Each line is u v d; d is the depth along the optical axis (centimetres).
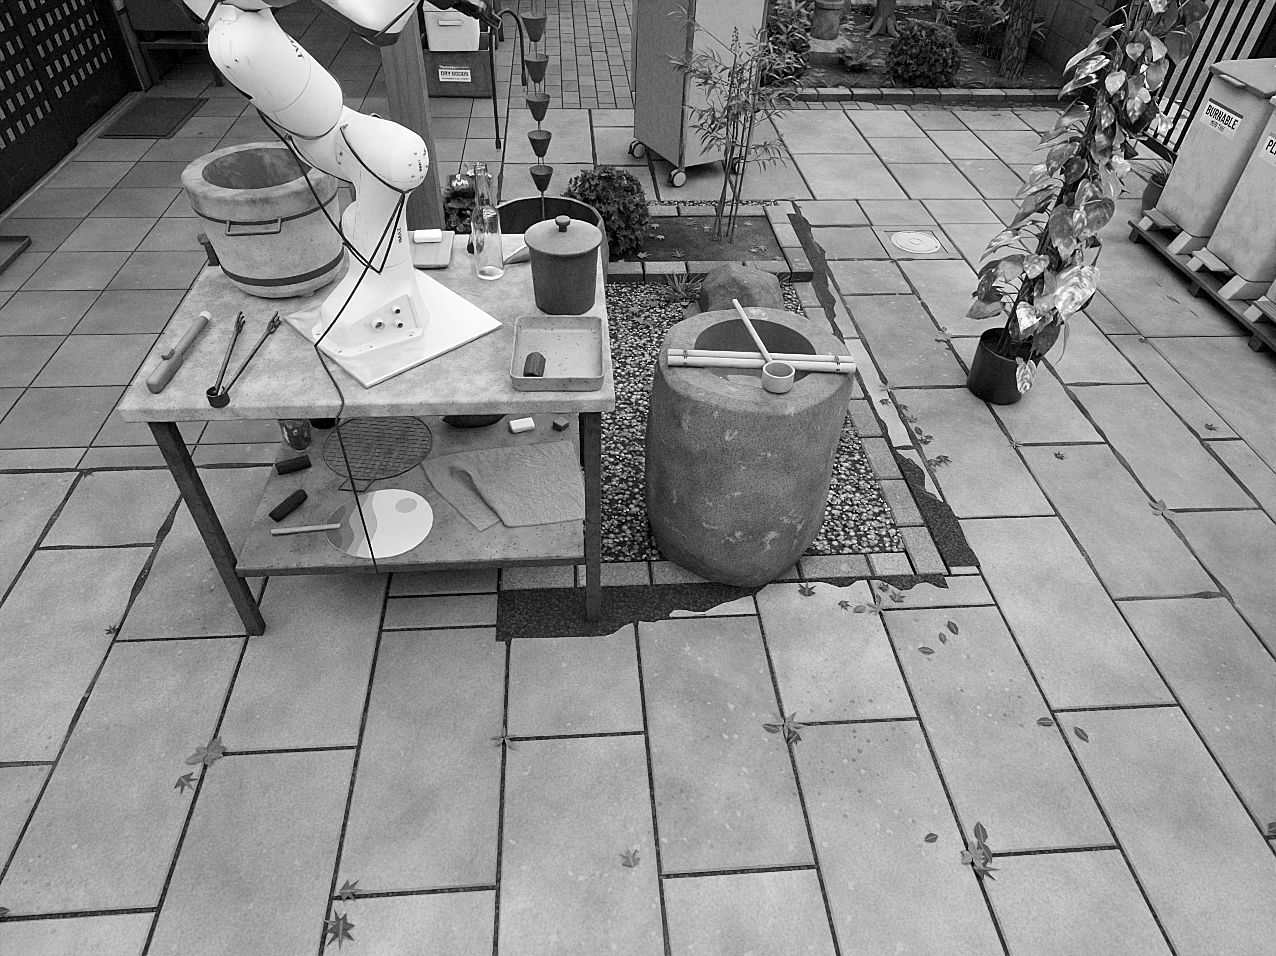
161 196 357.2
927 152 420.7
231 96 451.7
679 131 363.9
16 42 351.9
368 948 142.1
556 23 579.9
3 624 189.5
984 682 185.7
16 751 166.8
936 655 190.8
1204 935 147.5
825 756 171.2
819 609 199.8
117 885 148.4
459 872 151.9
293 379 148.1
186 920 144.5
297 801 160.8
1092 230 205.3
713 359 174.2
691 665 186.7
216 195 149.1
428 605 197.3
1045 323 233.0
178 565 204.1
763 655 189.3
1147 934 147.3
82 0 409.6
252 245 155.8
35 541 208.7
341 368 151.0
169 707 175.1
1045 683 186.0
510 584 202.7
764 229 343.9
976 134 442.6
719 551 192.0
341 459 199.9
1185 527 224.3
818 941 145.0
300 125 123.2
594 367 152.9
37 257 314.8
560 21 583.9
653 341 285.0
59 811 158.0
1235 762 172.9
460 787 163.9
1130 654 192.5
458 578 203.7
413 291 154.1
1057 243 208.1
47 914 145.0
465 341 157.4
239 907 146.3
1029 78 506.6
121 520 214.9
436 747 170.2
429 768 166.7
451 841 156.0
